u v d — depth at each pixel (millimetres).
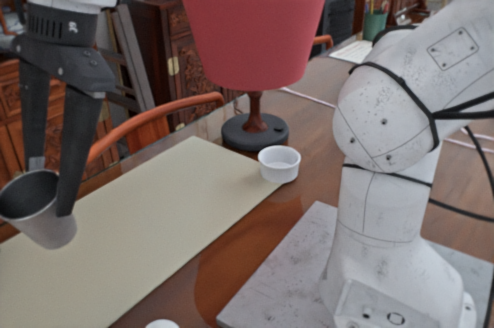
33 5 384
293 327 635
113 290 714
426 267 594
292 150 989
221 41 889
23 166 1757
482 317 645
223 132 1109
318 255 754
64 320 667
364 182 545
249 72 921
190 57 2300
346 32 2947
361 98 415
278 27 858
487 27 395
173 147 1086
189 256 775
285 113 1252
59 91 1783
